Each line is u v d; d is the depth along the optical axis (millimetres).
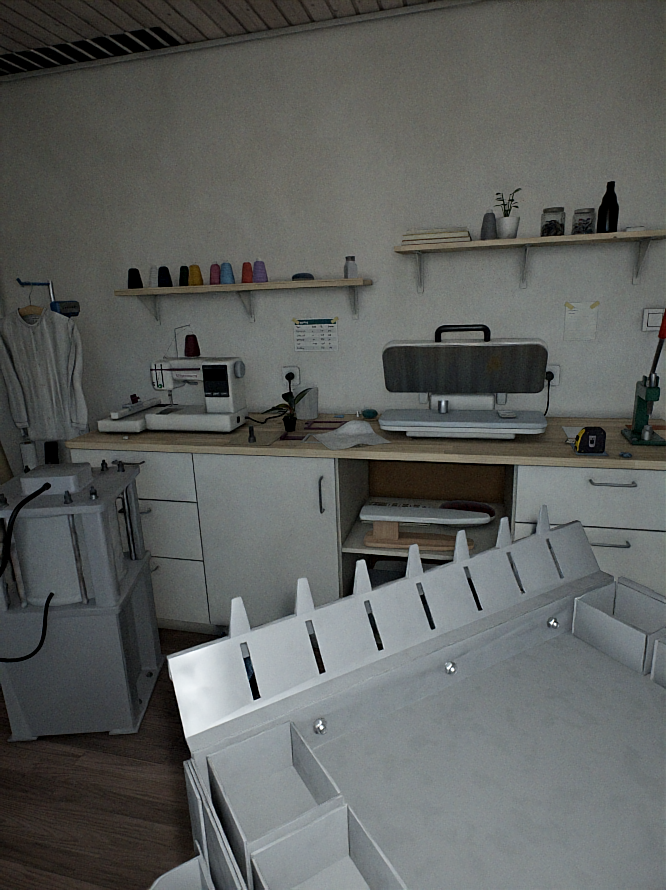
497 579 770
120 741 1918
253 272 2437
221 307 2672
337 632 656
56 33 2245
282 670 617
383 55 2222
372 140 2313
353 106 2298
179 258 2661
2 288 2956
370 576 2434
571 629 803
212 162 2503
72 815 1647
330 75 2289
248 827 520
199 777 511
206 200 2555
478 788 554
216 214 2560
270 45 2317
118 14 2116
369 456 2010
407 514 2137
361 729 635
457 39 2144
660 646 675
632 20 1994
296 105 2352
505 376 2153
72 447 2335
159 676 2241
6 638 1841
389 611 691
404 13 2153
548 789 550
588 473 1843
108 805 1675
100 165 2641
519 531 1954
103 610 1826
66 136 2646
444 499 2615
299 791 555
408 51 2196
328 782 506
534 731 622
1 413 3000
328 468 2076
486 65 2142
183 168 2544
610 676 704
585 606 762
